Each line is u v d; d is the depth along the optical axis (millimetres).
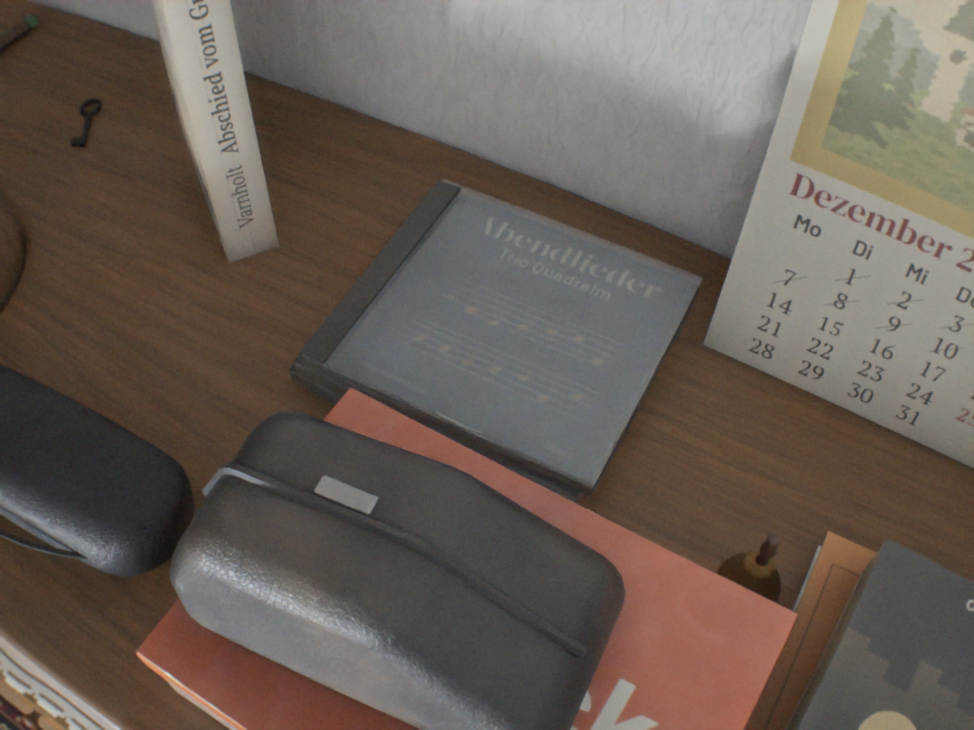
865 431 446
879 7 341
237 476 311
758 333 454
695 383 462
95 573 399
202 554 300
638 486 429
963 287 387
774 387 461
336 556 293
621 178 515
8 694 2012
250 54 595
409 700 299
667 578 354
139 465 391
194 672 329
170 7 378
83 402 452
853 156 382
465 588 297
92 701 365
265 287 495
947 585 348
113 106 586
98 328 479
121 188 540
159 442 440
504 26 478
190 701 367
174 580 319
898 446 441
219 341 475
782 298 437
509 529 312
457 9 485
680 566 356
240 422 447
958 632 336
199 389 458
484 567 303
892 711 319
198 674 329
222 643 336
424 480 309
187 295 492
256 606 300
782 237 420
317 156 554
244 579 295
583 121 499
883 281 406
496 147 547
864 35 351
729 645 337
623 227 522
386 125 570
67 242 515
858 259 406
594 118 494
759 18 400
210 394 456
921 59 344
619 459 437
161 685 371
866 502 423
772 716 350
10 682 1258
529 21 468
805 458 437
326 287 495
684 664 333
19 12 660
